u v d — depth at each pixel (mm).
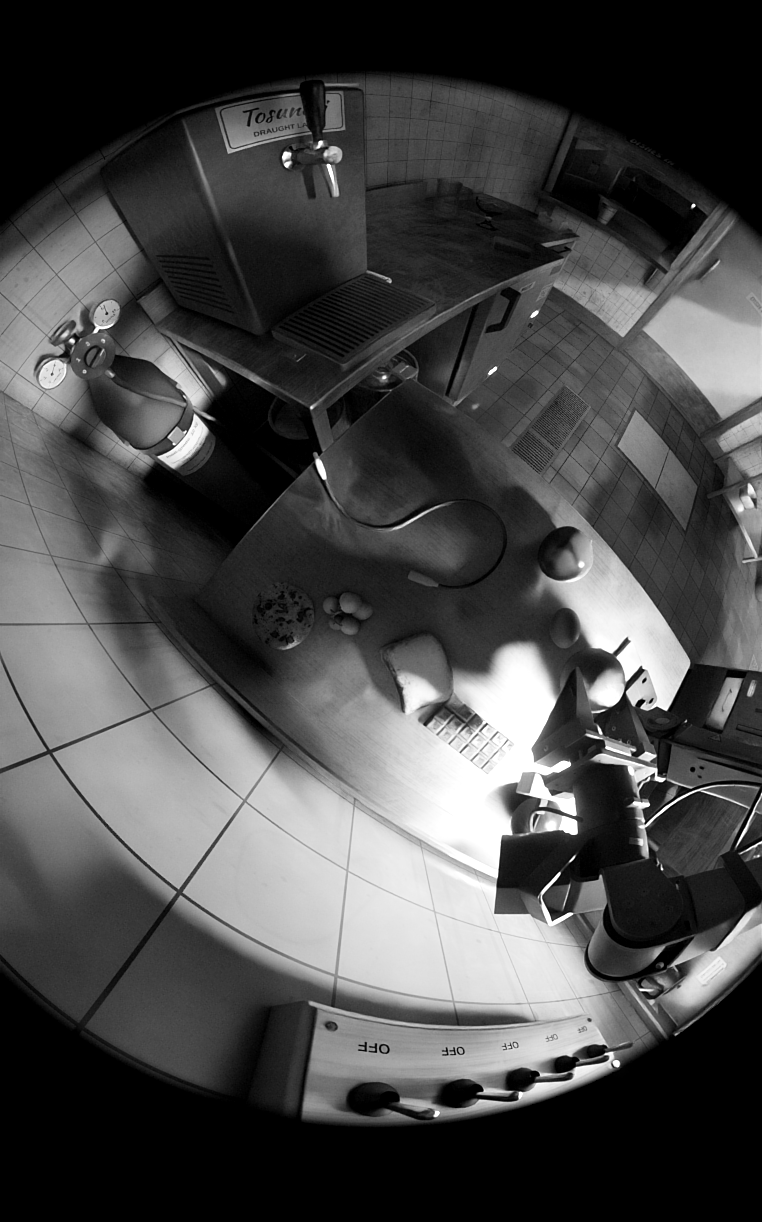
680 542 1218
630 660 382
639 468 1236
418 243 445
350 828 241
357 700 388
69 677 139
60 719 111
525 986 99
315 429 504
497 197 539
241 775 210
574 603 395
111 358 274
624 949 52
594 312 1172
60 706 117
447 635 393
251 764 232
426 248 444
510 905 141
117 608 248
